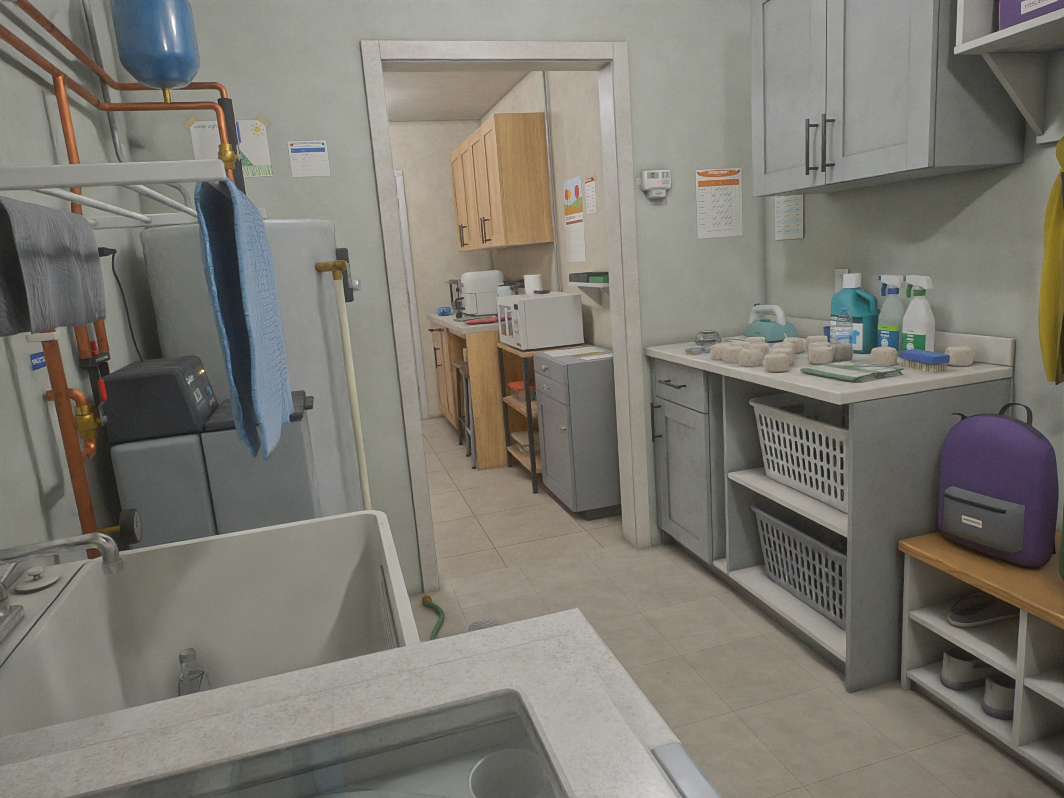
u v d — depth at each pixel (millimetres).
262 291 828
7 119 1363
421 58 2493
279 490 1637
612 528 3342
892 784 1676
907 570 1942
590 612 2582
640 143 2792
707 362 2460
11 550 912
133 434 1538
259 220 1004
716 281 2990
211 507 1607
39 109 1538
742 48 2848
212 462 1585
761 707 1987
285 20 2363
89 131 1877
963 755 1749
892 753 1774
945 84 1776
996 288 2013
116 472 1534
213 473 1589
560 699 584
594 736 536
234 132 2159
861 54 1978
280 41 2369
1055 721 1698
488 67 2655
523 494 3917
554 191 4209
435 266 5819
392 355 2651
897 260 2344
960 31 1695
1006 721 1764
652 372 2950
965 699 1857
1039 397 1931
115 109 1896
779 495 2256
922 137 1809
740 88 2875
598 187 3559
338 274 2012
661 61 2760
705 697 2050
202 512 1596
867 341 2357
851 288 2423
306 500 1659
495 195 4328
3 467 1163
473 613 2642
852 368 2040
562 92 3872
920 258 2254
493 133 4155
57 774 541
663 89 2782
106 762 550
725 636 2357
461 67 2626
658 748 528
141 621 1237
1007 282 1978
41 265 828
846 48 2028
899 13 1837
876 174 1971
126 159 2199
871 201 2420
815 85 2158
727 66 2843
